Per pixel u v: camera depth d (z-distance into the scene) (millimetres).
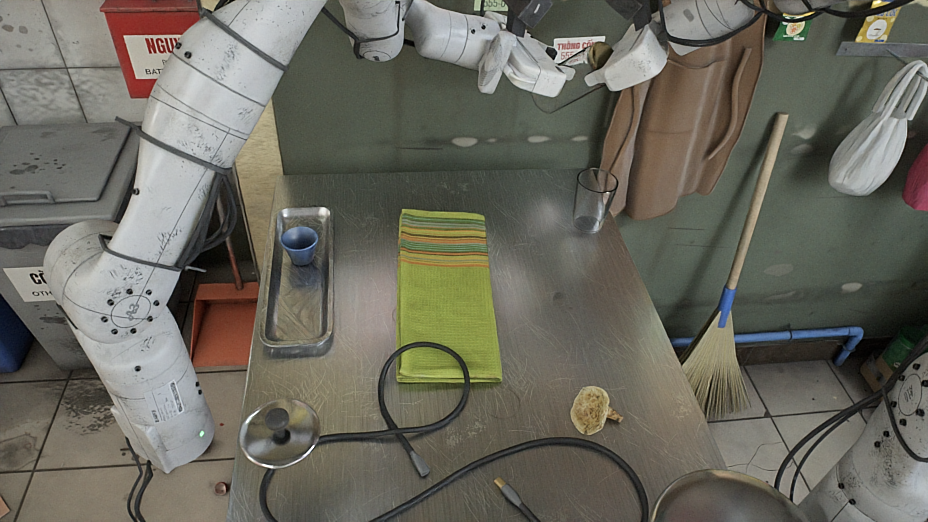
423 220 1114
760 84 1325
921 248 1757
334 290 1008
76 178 1543
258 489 760
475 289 1007
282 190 1189
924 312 1976
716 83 1278
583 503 770
